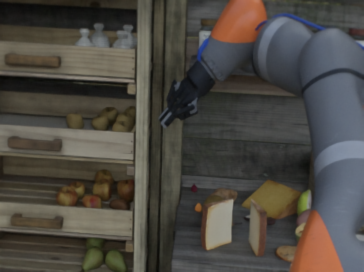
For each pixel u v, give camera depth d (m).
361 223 1.096
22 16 2.114
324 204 1.062
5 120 1.995
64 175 2.132
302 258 1.022
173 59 2.044
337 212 1.040
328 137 1.129
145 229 1.666
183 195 2.108
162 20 1.966
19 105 2.079
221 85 2.132
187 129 2.179
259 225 1.640
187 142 2.191
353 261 0.980
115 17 2.096
